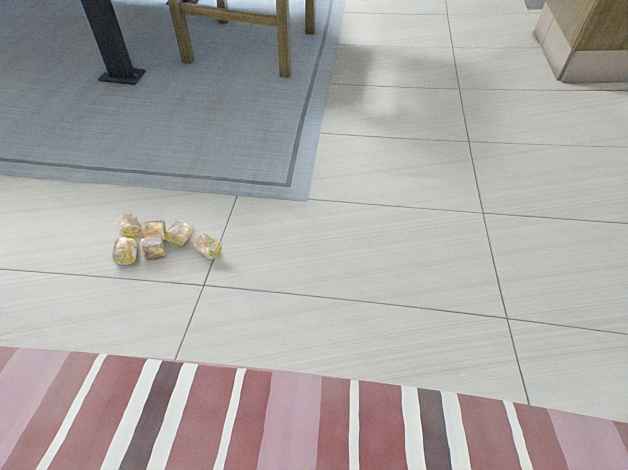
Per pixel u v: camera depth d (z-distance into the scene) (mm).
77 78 1590
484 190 1203
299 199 1175
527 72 1642
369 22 1973
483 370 847
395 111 1483
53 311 937
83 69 1635
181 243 1038
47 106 1463
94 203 1163
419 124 1428
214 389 812
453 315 928
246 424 771
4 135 1349
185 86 1576
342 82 1619
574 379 842
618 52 1506
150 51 1750
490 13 2001
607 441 768
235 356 861
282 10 1477
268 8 2059
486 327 910
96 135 1362
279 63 1598
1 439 769
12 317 930
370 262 1026
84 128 1385
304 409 787
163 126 1404
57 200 1169
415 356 863
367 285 979
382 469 726
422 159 1301
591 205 1160
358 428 766
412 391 811
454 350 874
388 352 868
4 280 993
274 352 866
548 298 962
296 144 1347
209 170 1255
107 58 1544
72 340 891
